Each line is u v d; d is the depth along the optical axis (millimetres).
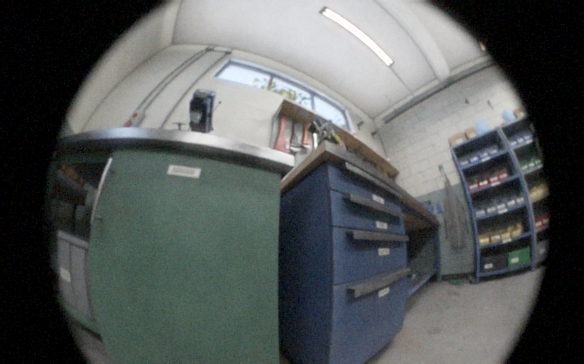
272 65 1509
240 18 657
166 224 256
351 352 336
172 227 262
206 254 293
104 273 130
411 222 1386
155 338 166
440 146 1497
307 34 1079
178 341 198
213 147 319
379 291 448
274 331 324
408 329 616
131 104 496
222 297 287
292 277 545
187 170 298
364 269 425
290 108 1195
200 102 533
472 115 787
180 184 287
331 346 309
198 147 308
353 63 1530
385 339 437
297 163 1221
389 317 467
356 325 366
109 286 131
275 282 360
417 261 1819
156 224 242
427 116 1599
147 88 574
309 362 361
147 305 185
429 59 773
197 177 311
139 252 206
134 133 195
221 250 312
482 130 633
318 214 452
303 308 451
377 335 412
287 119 1291
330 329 327
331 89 2162
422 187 1861
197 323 239
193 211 295
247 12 570
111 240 162
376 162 1991
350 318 359
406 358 365
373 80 1786
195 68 874
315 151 452
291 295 534
